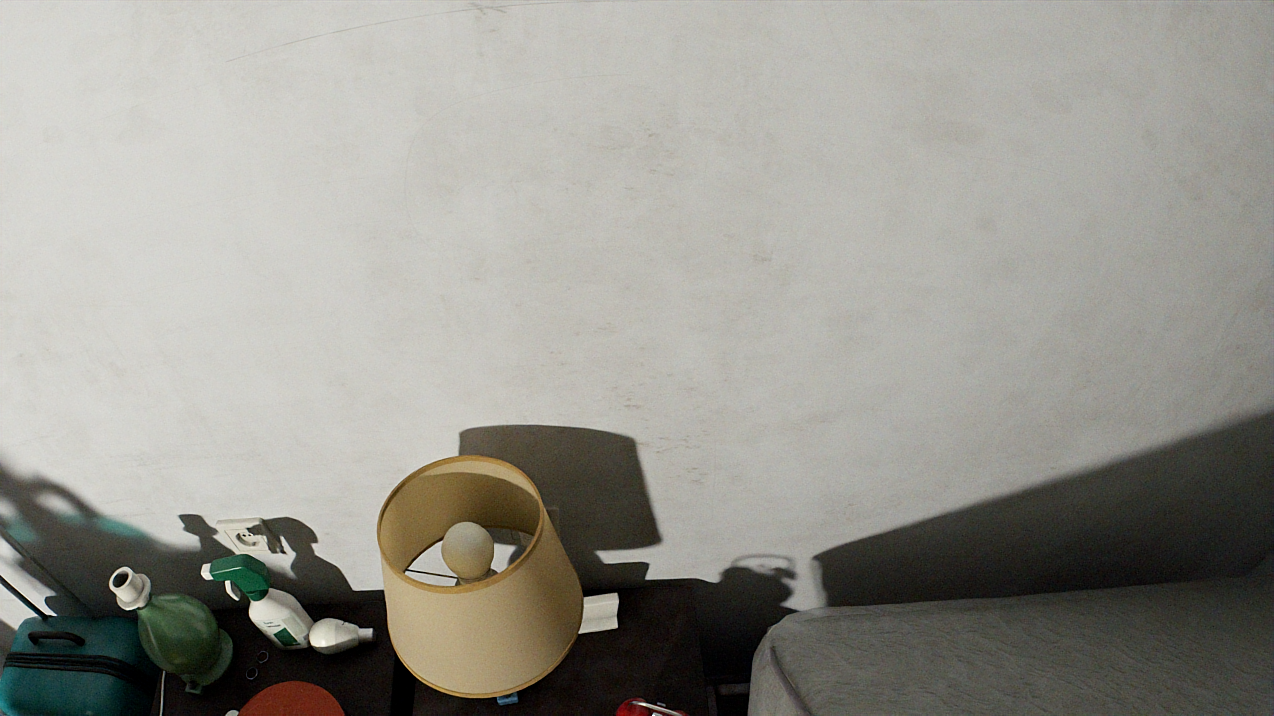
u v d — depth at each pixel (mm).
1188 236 441
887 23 337
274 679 903
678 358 641
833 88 392
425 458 754
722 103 411
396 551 731
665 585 1038
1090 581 1115
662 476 804
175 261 484
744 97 405
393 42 353
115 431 658
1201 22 217
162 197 425
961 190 459
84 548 864
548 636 687
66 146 351
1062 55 321
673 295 573
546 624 674
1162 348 586
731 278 556
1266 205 361
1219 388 628
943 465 795
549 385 666
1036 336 597
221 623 957
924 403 696
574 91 402
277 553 891
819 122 419
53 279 463
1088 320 568
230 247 484
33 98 296
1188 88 292
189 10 289
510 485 708
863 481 823
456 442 734
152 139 376
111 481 735
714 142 440
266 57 343
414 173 452
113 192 406
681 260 540
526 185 470
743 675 1389
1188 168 371
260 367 610
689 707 886
